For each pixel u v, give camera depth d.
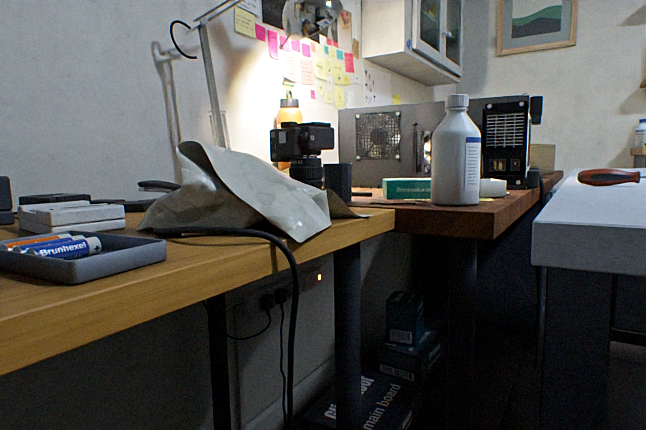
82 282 0.260
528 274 1.885
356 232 0.521
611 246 0.274
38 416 0.709
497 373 1.597
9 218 0.530
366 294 1.775
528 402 1.404
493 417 1.327
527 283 1.891
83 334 0.240
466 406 0.641
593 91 2.365
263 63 1.145
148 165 0.861
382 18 1.555
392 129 1.052
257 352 1.188
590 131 2.395
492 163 0.938
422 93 2.232
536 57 2.496
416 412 1.335
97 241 0.334
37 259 0.270
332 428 1.181
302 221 0.415
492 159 0.934
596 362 0.295
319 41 1.366
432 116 0.983
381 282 1.903
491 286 1.977
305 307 1.384
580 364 0.301
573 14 2.352
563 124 2.462
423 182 0.745
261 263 0.370
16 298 0.235
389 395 1.336
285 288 1.224
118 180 0.808
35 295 0.239
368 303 1.797
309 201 0.452
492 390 1.481
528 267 1.881
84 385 0.773
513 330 1.947
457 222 0.580
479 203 0.661
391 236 1.974
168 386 0.933
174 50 0.900
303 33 0.948
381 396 1.332
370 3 1.573
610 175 0.600
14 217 0.591
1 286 0.259
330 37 1.422
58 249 0.307
